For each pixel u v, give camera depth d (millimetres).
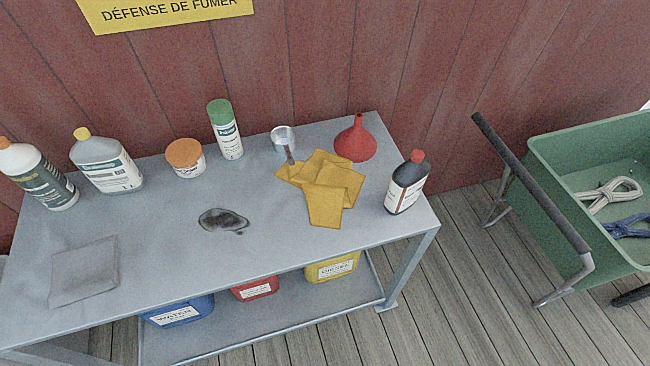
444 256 1731
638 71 1560
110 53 808
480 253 1745
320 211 938
